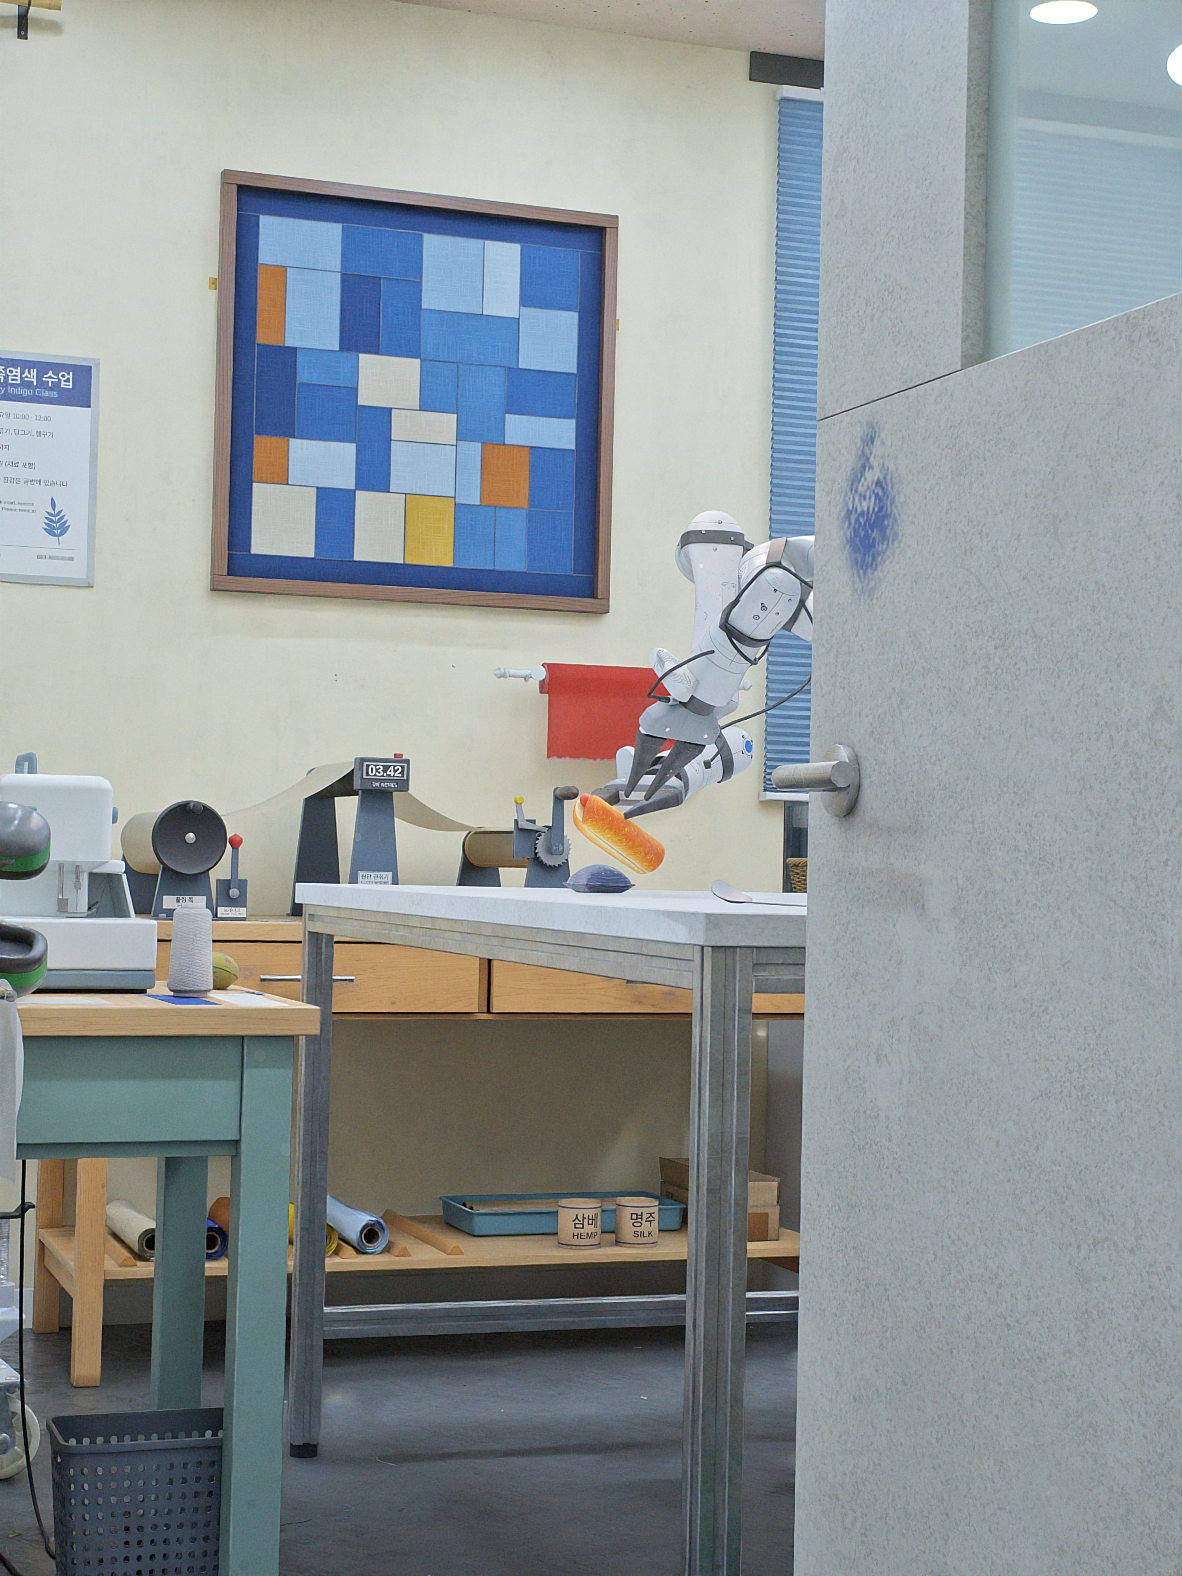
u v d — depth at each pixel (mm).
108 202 4973
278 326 5070
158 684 4986
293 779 5074
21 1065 2462
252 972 4446
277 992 4461
